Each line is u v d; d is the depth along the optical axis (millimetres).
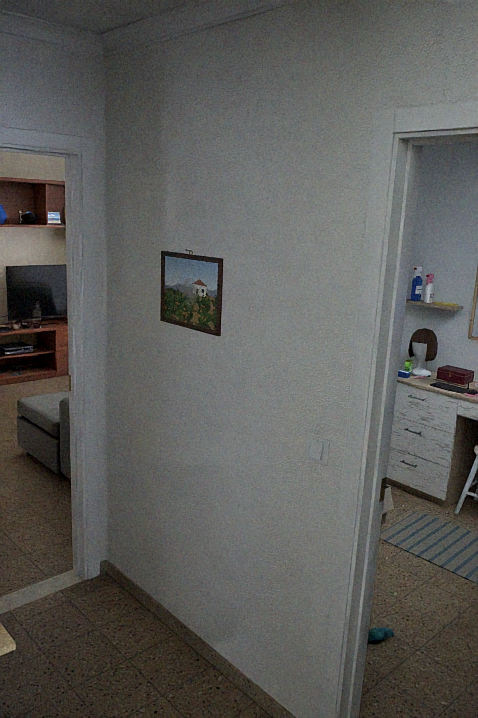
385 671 2487
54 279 6510
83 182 2569
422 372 4175
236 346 2142
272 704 2229
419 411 3956
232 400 2194
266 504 2128
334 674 1970
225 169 2070
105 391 2862
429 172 4153
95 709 2231
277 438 2046
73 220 2636
